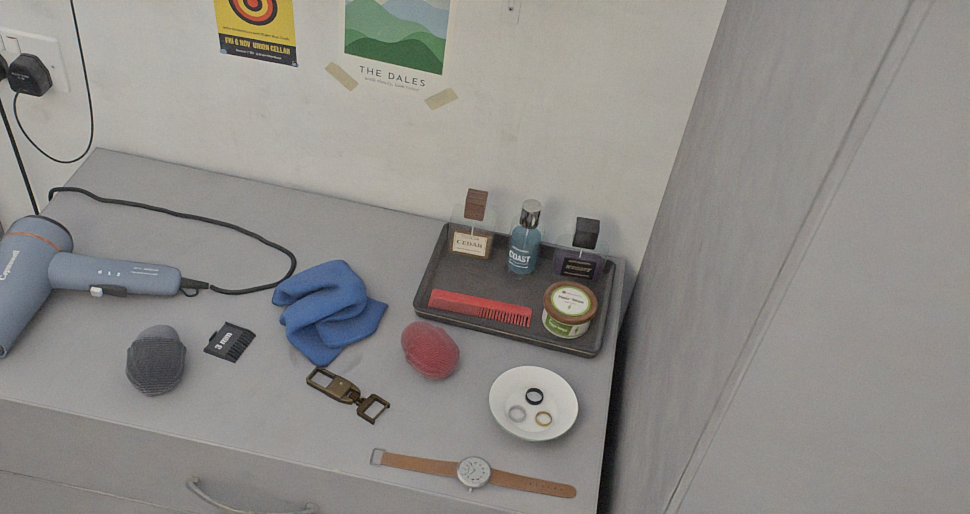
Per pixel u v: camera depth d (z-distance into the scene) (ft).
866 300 1.733
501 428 3.533
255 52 3.953
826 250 1.669
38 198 4.858
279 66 3.984
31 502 4.010
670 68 3.640
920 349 1.794
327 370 3.596
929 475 2.051
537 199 4.231
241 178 4.381
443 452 3.427
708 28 3.494
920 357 1.809
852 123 1.544
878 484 2.107
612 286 4.054
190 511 3.806
